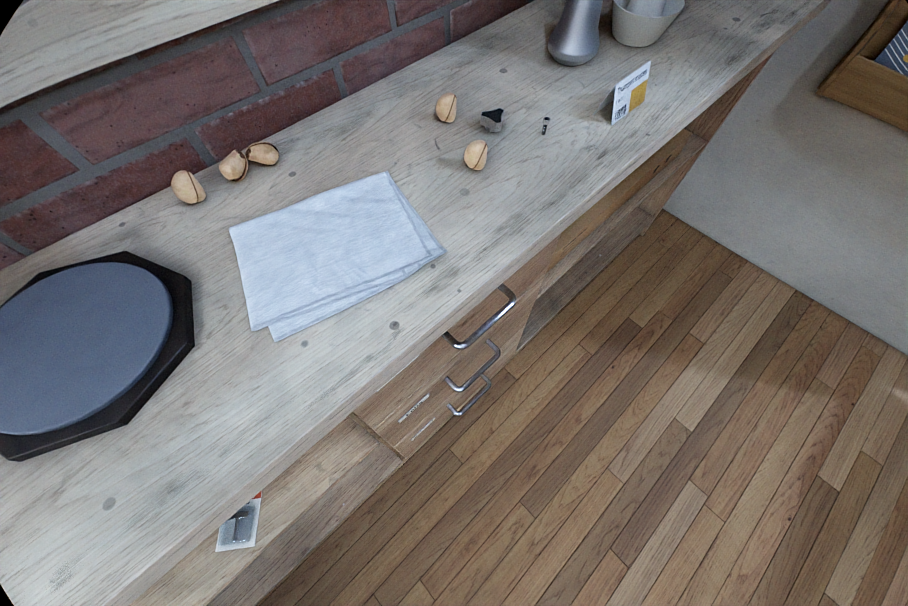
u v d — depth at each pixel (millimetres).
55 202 422
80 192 431
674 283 1331
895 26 806
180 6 373
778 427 1096
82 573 285
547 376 1165
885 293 1143
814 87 975
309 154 509
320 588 907
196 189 446
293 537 865
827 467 1047
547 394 1137
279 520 608
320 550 943
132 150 440
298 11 466
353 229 440
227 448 327
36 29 316
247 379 357
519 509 990
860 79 833
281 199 469
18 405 327
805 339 1231
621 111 540
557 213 460
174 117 446
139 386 341
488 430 1086
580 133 532
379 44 569
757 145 1139
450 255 428
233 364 364
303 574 920
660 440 1076
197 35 413
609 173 494
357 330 382
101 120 403
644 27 602
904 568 935
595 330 1241
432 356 550
